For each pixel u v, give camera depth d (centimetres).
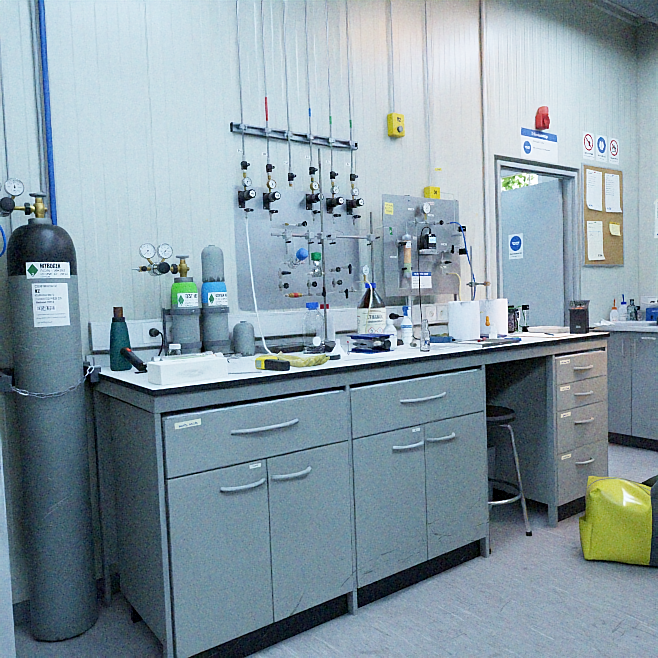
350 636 210.2
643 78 481.6
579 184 441.6
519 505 331.0
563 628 210.2
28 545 212.7
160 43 254.4
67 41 232.8
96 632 218.8
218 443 188.6
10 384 204.9
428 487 244.2
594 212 451.9
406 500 237.1
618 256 473.6
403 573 242.3
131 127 248.1
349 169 315.4
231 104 274.5
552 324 456.1
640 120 485.5
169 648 181.1
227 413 190.2
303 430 207.4
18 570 227.0
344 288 315.1
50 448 208.7
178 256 245.7
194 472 184.1
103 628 221.3
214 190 270.5
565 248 447.3
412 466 238.6
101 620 227.0
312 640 208.6
